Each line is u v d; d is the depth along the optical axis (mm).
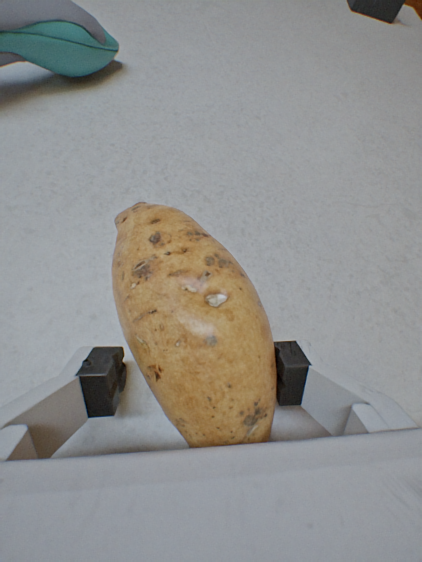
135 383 105
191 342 69
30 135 148
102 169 147
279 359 86
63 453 91
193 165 162
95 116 164
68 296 114
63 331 108
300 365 81
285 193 168
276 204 162
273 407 80
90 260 123
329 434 111
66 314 111
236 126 187
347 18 325
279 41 259
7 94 158
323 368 80
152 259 81
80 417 76
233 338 70
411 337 140
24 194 131
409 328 142
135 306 78
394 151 214
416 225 180
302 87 229
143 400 103
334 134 207
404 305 148
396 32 339
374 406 64
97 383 75
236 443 71
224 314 72
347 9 340
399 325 142
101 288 119
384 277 154
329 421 78
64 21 143
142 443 97
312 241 155
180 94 190
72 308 112
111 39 169
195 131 176
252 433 73
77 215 132
